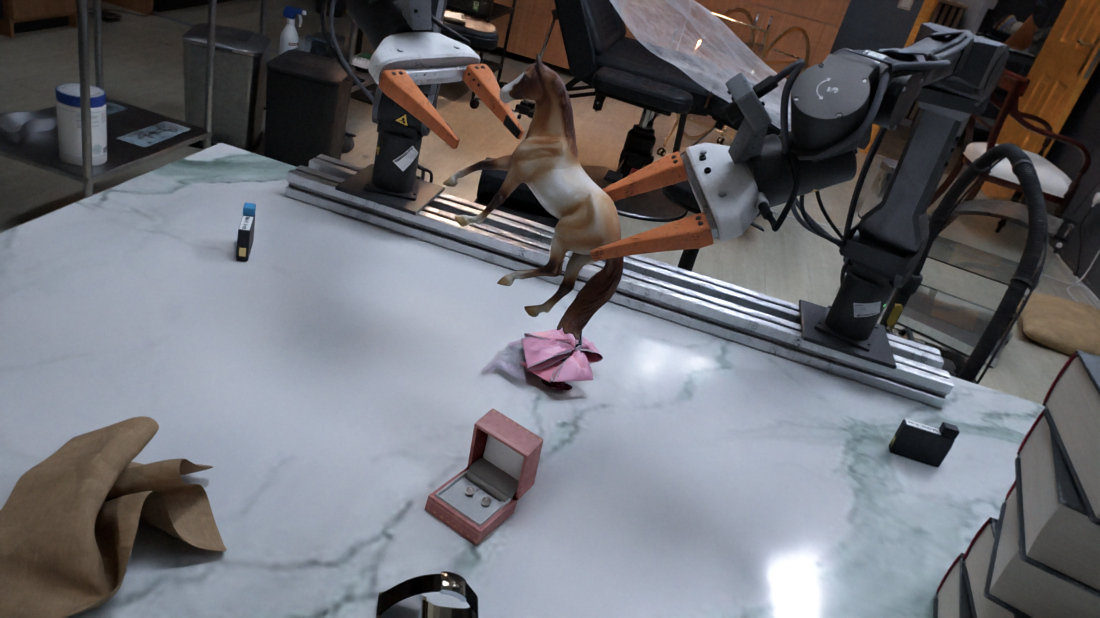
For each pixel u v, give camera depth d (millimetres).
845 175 696
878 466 973
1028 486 657
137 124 2513
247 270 1029
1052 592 615
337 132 3082
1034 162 4142
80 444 669
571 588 697
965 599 716
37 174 2642
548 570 709
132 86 3531
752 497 865
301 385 852
